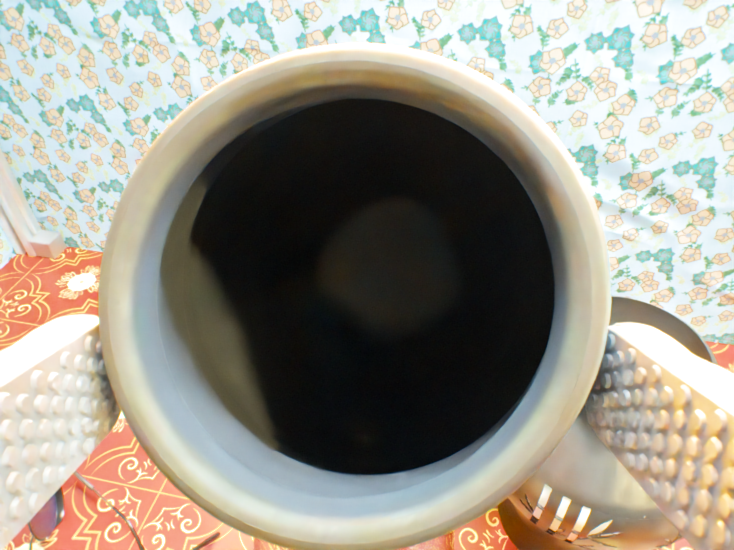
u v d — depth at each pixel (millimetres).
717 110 465
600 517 322
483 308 246
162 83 559
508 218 227
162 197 97
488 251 245
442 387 235
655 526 319
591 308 89
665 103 470
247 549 456
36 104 610
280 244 246
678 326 350
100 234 729
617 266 590
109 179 661
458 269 261
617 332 107
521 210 214
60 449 92
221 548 456
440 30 469
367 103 198
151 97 573
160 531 466
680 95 463
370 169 247
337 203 257
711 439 77
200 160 100
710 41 432
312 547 95
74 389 97
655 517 319
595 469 328
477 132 96
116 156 635
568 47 457
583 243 89
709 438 78
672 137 488
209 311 198
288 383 224
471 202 242
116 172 651
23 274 715
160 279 122
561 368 92
